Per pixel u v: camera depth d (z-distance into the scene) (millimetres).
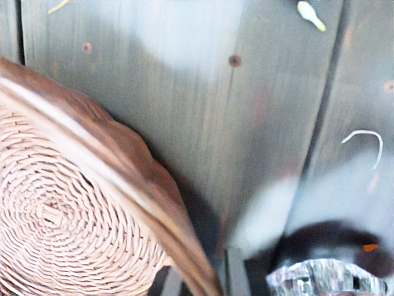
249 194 150
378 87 117
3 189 172
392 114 121
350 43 112
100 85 139
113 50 131
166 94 136
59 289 206
